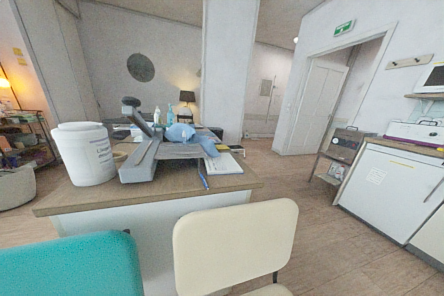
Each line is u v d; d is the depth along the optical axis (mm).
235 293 830
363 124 1830
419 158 1078
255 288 860
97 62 3011
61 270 259
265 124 4923
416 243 1112
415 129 1146
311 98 2918
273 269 480
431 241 1045
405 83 1480
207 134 1087
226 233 374
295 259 1045
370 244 1217
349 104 3179
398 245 1219
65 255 258
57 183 1677
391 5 1552
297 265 1006
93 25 2783
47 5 2025
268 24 2965
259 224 403
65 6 2323
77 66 2644
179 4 2570
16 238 1033
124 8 2811
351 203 1523
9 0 1533
